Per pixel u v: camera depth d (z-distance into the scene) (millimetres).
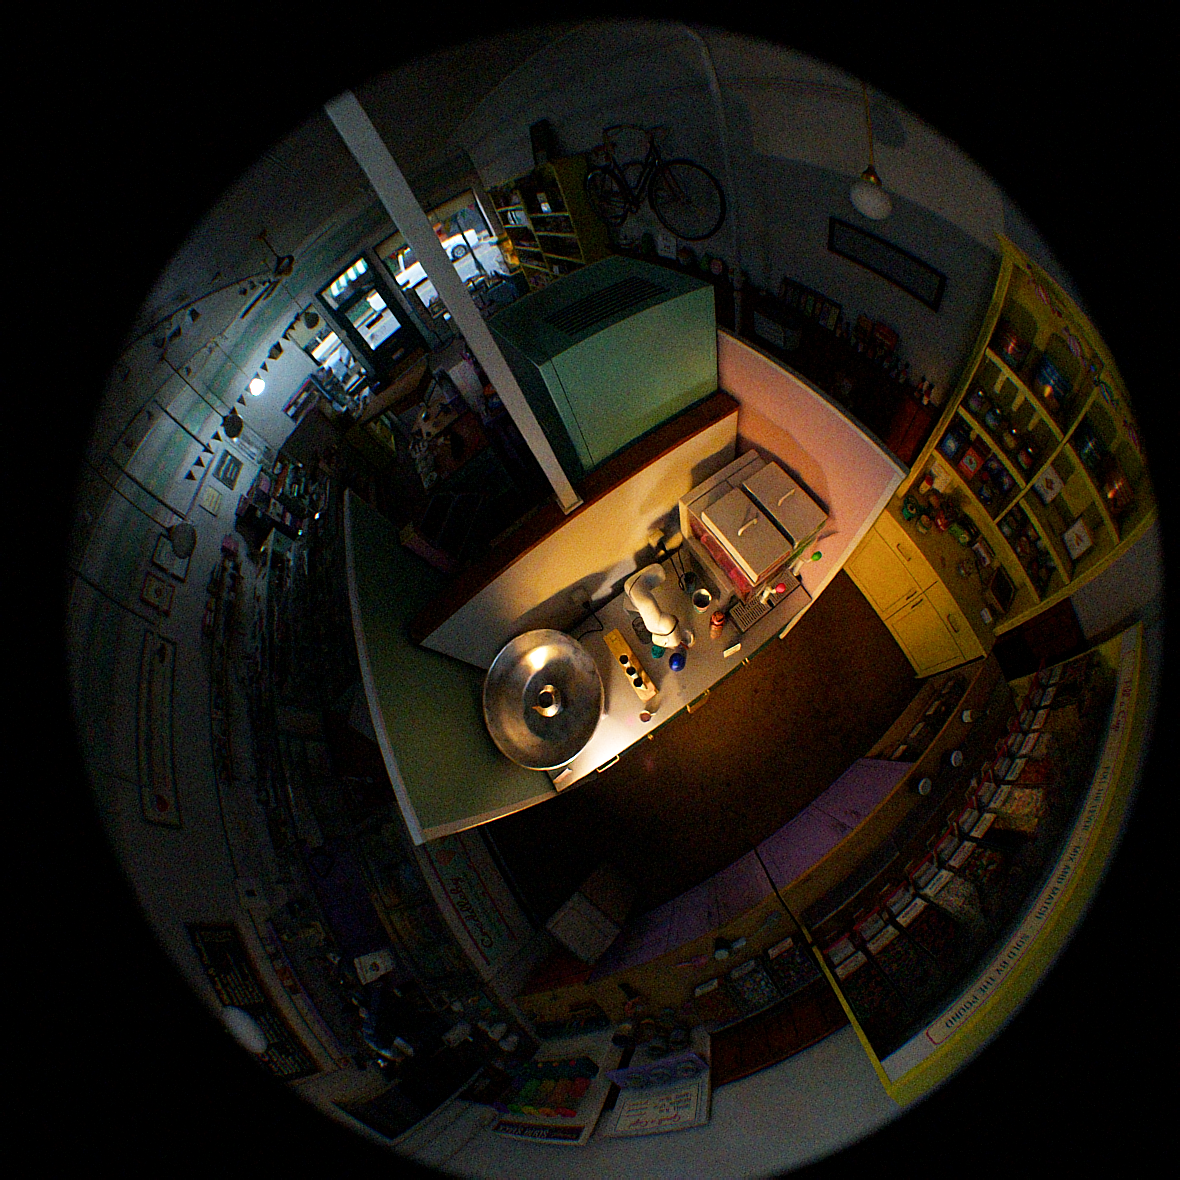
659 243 2122
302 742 2559
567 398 986
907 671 2021
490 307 3360
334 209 1538
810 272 1312
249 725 2271
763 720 2227
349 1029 855
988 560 1215
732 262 1756
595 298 935
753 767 2145
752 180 976
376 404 3235
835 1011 594
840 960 677
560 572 1477
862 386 1617
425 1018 1452
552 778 1661
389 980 1546
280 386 3646
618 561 1684
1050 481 536
